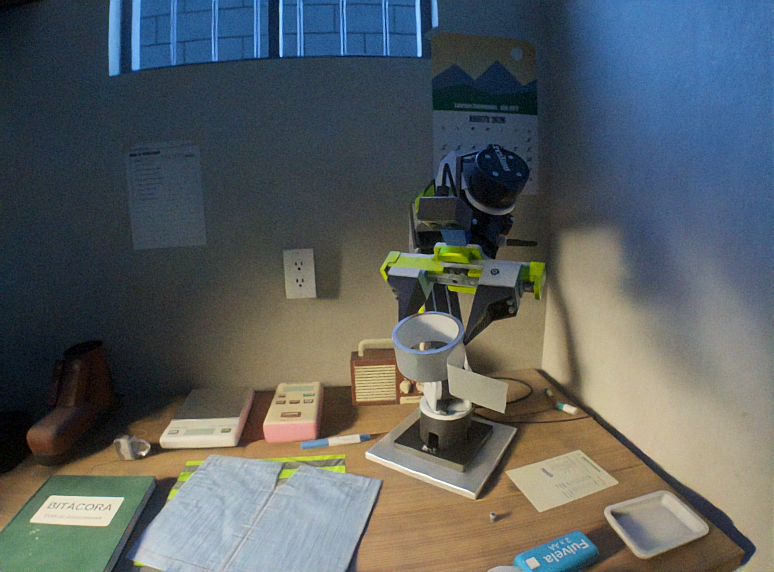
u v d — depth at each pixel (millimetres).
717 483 480
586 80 762
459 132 904
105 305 871
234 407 794
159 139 814
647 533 447
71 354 765
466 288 439
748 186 429
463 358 374
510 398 876
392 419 811
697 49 472
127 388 921
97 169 805
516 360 1050
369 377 859
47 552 390
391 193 914
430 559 455
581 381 871
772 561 367
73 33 726
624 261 708
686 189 541
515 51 879
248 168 858
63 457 607
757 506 406
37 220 803
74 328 870
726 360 480
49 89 745
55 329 863
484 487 588
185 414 757
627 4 596
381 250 939
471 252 406
